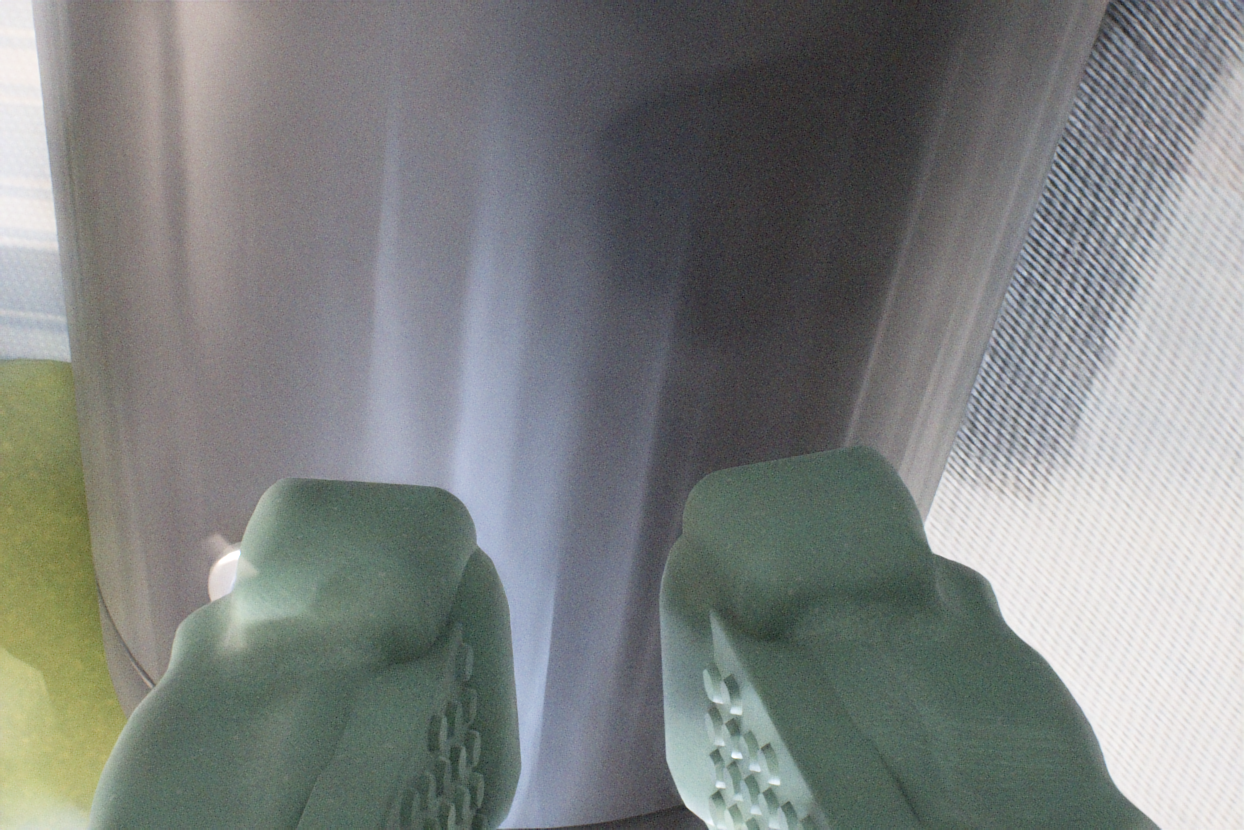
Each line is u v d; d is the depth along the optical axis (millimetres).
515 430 311
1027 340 405
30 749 427
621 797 362
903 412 330
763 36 273
